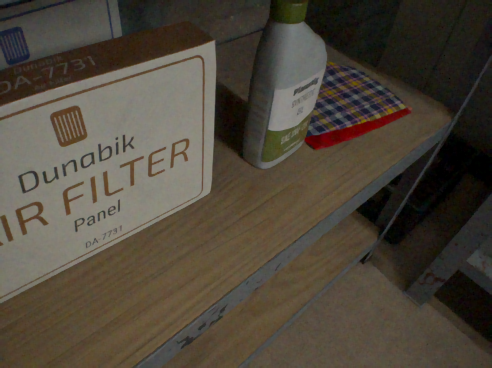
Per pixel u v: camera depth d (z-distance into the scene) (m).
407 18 1.246
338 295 0.964
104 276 0.407
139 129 0.348
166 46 0.325
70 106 0.289
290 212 0.489
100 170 0.350
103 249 0.428
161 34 0.340
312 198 0.508
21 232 0.336
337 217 0.522
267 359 0.843
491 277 0.774
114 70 0.294
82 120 0.303
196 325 0.391
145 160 0.379
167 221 0.463
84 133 0.312
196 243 0.445
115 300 0.390
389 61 1.372
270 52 0.411
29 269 0.372
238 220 0.473
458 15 1.118
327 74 0.701
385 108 0.651
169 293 0.400
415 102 0.690
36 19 0.363
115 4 0.415
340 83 0.689
